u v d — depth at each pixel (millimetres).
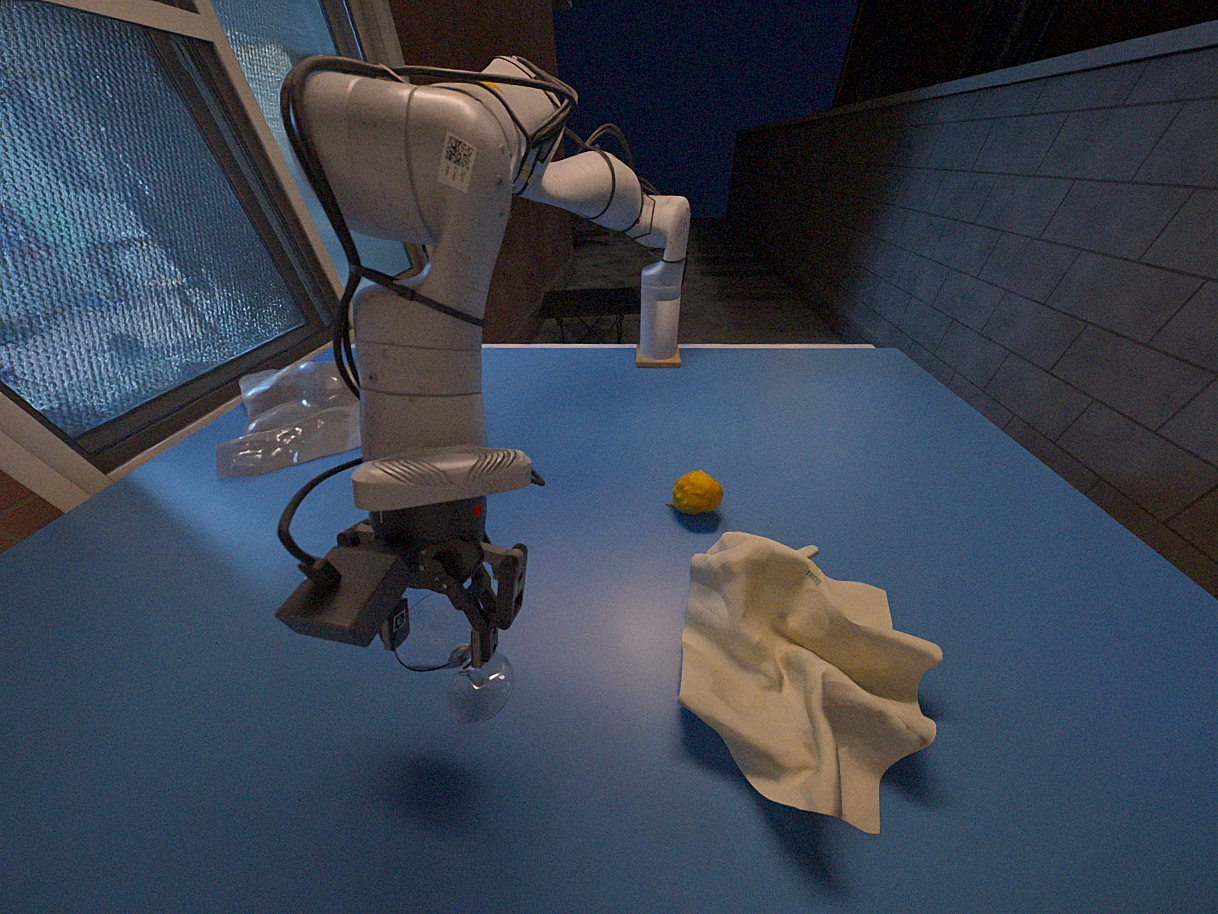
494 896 271
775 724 323
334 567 188
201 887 277
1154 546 1098
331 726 354
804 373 878
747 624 374
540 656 399
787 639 403
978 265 1718
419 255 1817
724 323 3240
